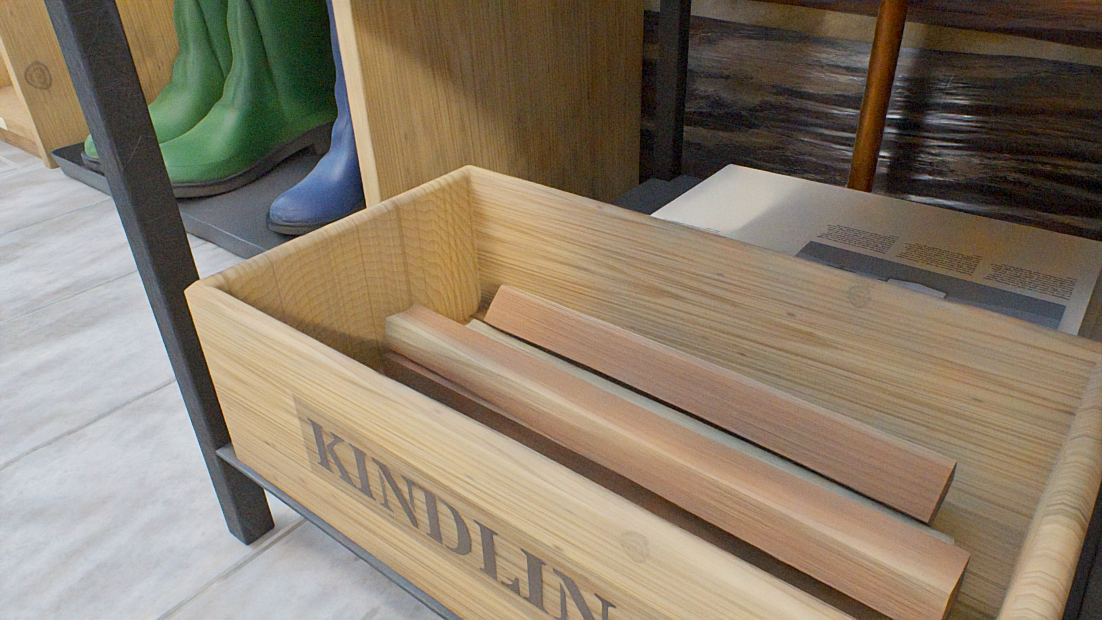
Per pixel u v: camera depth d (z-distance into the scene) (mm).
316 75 974
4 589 438
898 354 347
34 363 629
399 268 449
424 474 290
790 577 313
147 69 1058
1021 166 638
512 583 283
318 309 412
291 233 793
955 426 345
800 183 655
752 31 734
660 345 393
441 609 329
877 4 656
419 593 337
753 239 567
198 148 896
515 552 273
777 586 208
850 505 300
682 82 688
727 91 771
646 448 338
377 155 572
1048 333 307
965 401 337
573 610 265
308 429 338
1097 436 255
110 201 910
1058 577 208
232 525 458
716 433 372
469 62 616
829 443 339
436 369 418
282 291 390
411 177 605
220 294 349
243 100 930
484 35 619
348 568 444
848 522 294
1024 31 602
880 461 327
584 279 449
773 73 735
